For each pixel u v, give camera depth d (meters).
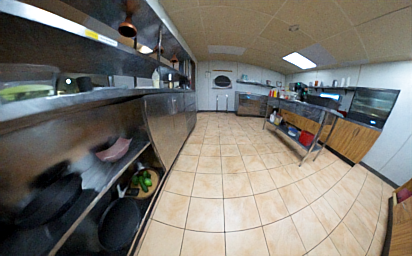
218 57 2.357
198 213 0.448
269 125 2.313
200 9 0.442
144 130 0.469
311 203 0.293
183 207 0.481
